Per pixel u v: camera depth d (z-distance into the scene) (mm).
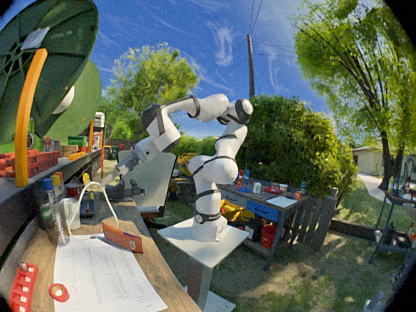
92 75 2597
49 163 718
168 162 1496
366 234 1033
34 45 561
